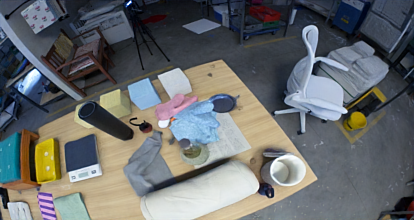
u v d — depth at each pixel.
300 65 1.238
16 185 0.352
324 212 0.979
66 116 0.698
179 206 0.362
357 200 0.966
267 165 0.453
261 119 0.623
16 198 0.381
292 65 1.985
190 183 0.416
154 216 0.348
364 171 1.122
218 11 2.595
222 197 0.375
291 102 1.171
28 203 0.387
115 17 2.165
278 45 2.255
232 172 0.412
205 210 0.369
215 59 2.119
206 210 0.369
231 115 0.643
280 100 1.680
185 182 0.426
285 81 1.829
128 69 2.151
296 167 0.435
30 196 0.417
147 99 0.639
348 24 2.215
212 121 0.571
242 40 2.361
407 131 1.243
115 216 0.426
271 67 1.976
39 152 0.549
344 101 1.345
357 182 1.076
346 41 2.363
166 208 0.360
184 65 2.090
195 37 2.488
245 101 0.677
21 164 0.411
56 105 1.890
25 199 0.397
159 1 3.848
